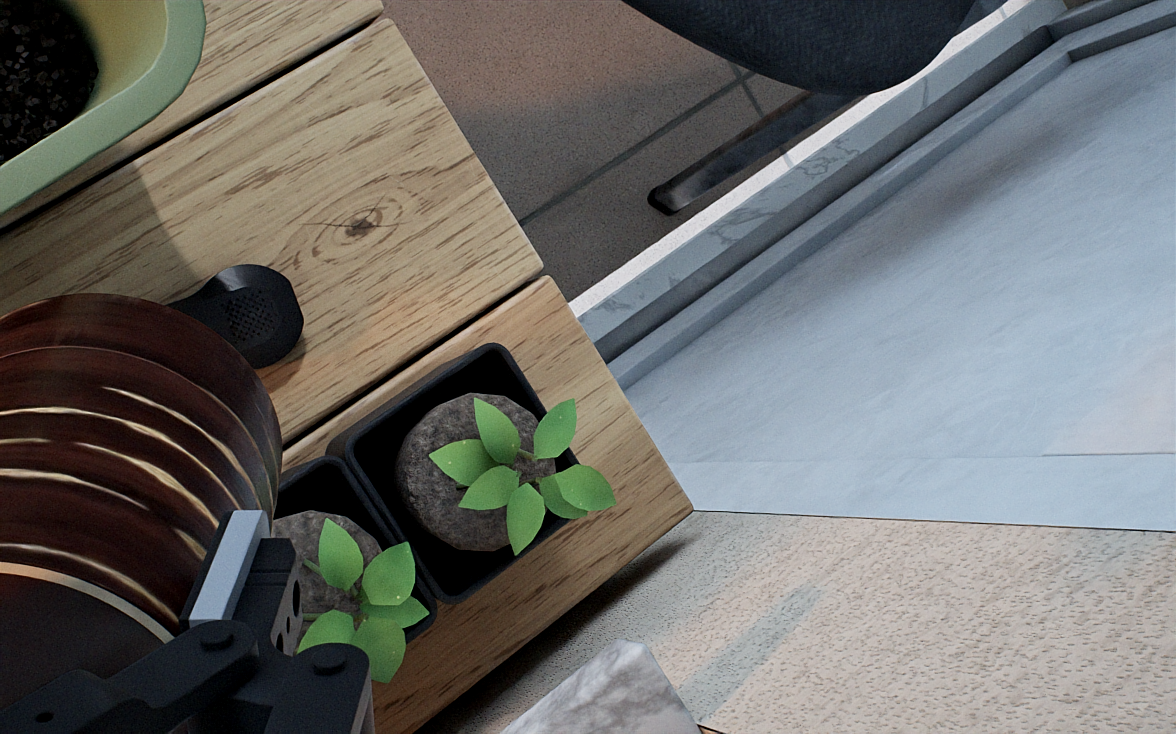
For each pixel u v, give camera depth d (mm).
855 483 776
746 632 532
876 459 792
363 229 597
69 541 255
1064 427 729
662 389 1293
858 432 896
